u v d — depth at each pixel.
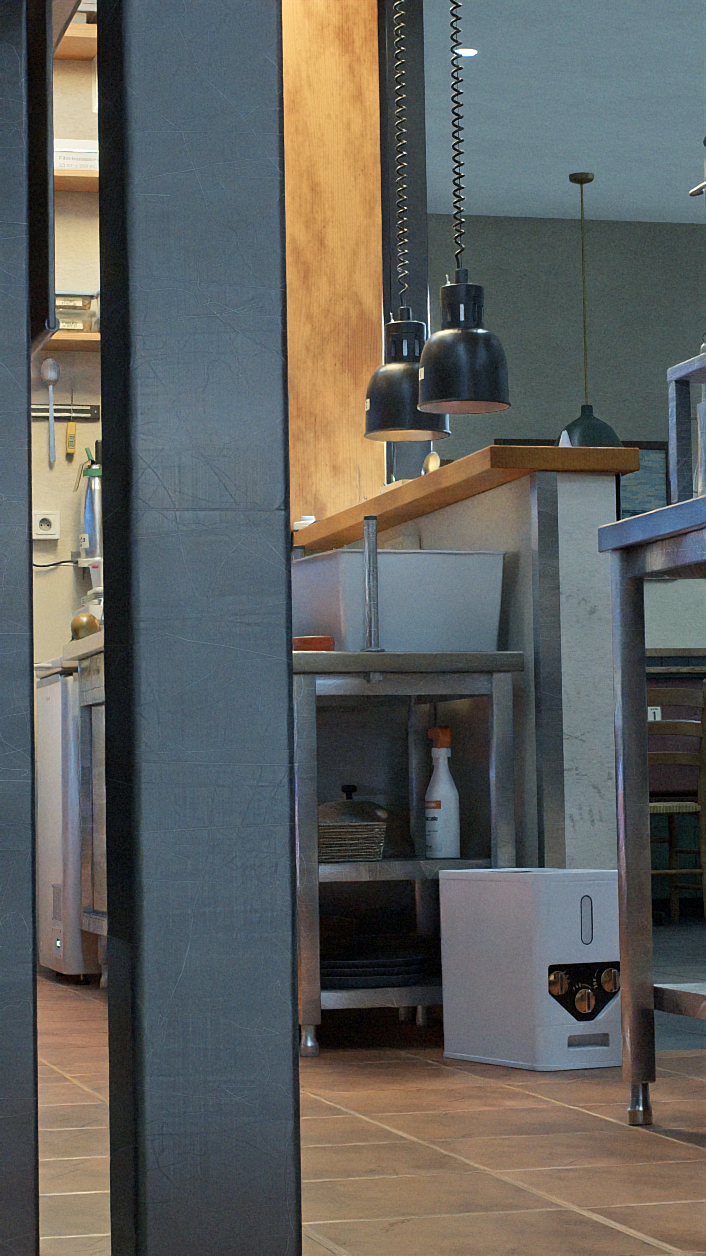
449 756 5.321
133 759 0.633
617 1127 3.914
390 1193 3.299
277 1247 0.633
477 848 5.589
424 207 6.946
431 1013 5.731
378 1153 3.671
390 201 6.924
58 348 7.909
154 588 0.636
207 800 0.636
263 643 0.642
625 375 11.295
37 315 1.130
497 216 11.202
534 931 4.745
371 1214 3.134
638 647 3.979
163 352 0.641
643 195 10.867
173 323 0.642
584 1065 4.757
